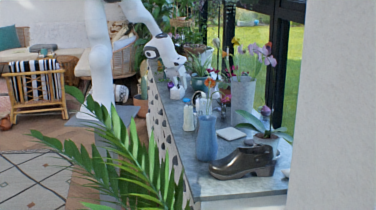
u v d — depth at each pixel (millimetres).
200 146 1482
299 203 1134
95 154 1156
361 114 808
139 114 4465
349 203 865
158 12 4739
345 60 859
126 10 1953
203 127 1465
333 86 917
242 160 1350
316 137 1015
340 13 868
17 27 6463
